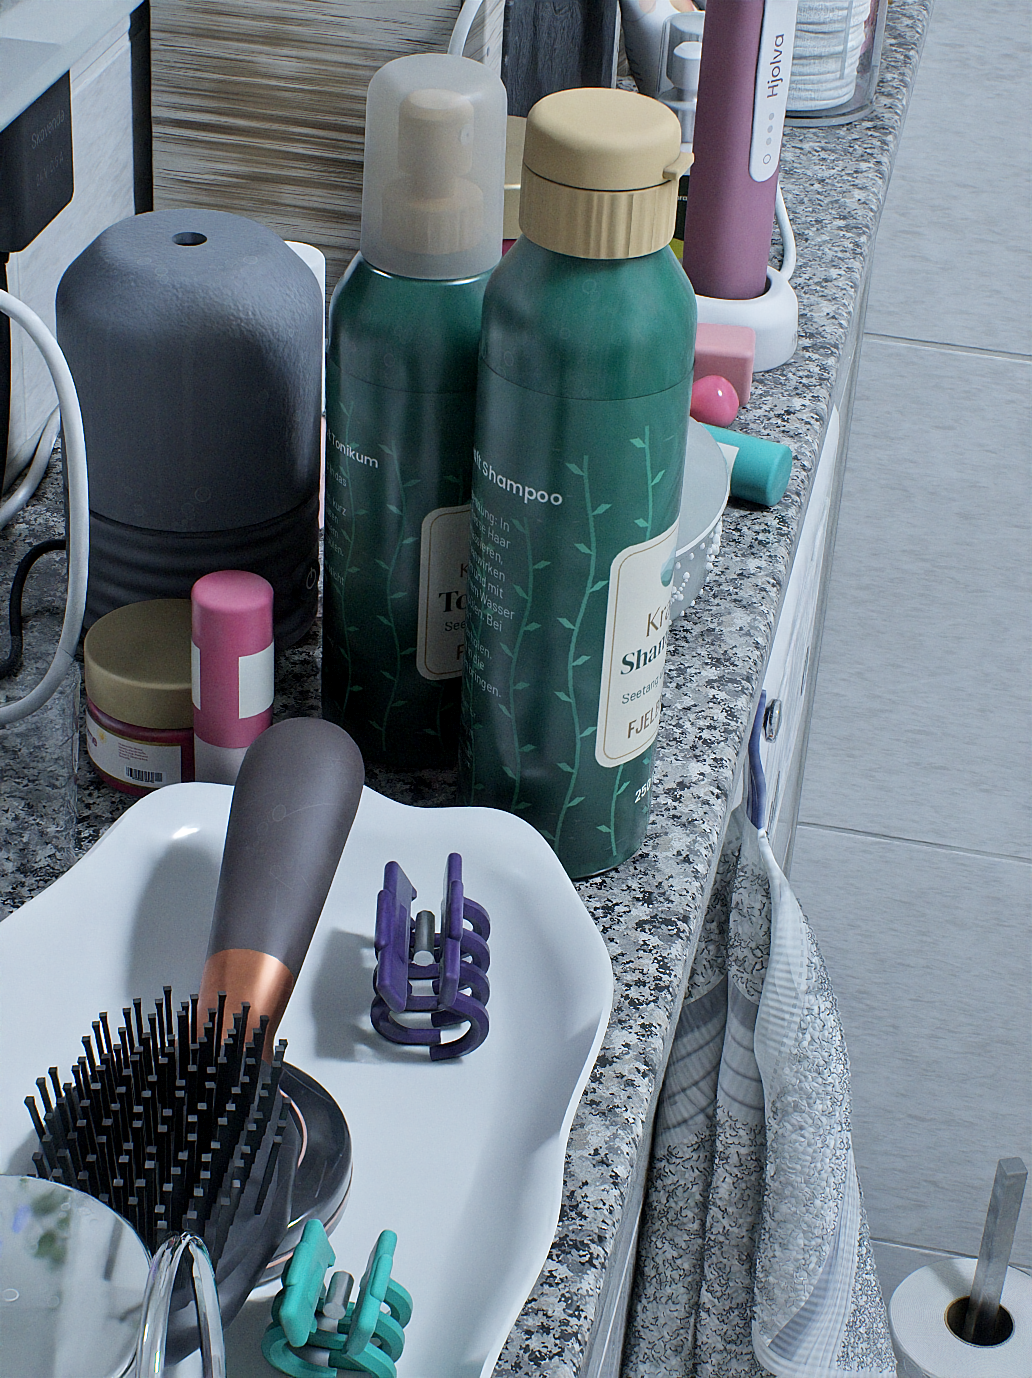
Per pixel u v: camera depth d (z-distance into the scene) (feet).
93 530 2.236
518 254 1.846
